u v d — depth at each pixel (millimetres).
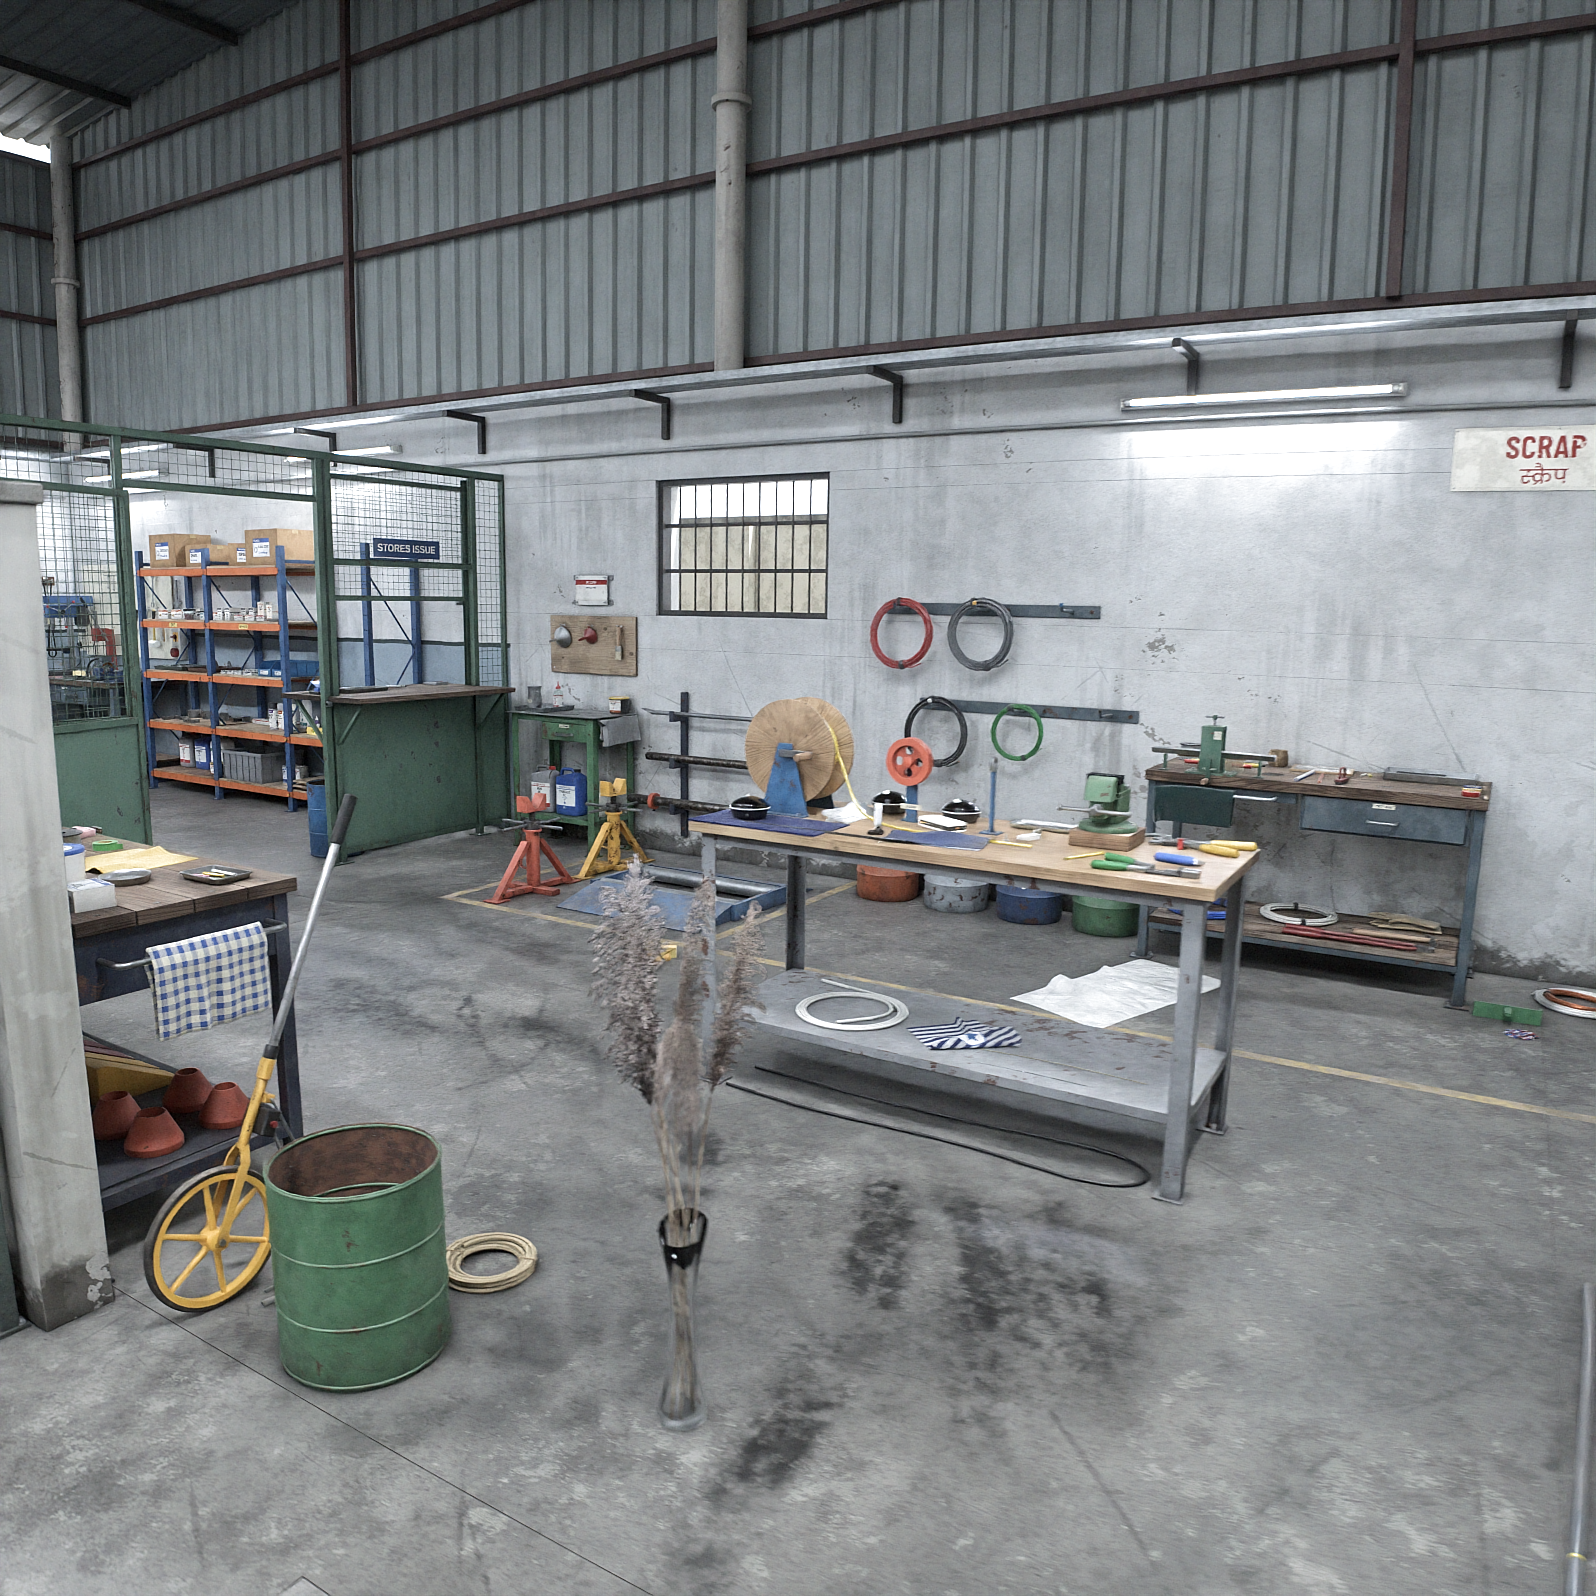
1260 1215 3016
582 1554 1884
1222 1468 2098
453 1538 1907
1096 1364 2404
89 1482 1987
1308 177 5248
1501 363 4747
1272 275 5390
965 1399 2292
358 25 8142
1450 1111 3657
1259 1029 4386
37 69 8882
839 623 6524
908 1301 2626
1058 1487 2053
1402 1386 2324
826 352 6542
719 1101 3685
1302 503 5226
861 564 6404
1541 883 4940
